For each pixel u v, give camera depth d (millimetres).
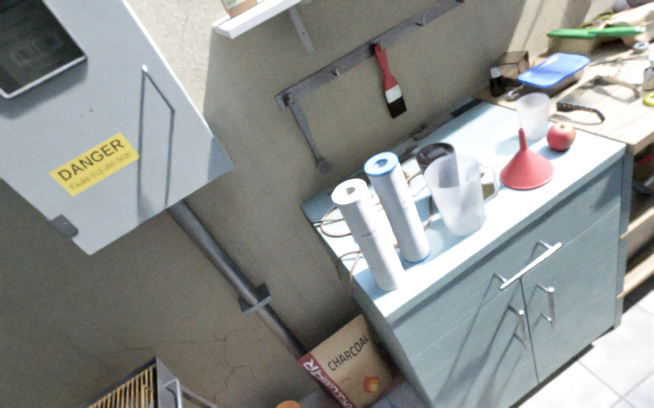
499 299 910
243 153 1042
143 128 766
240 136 1020
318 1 955
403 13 1058
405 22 1068
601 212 933
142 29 708
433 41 1132
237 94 971
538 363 1150
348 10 995
